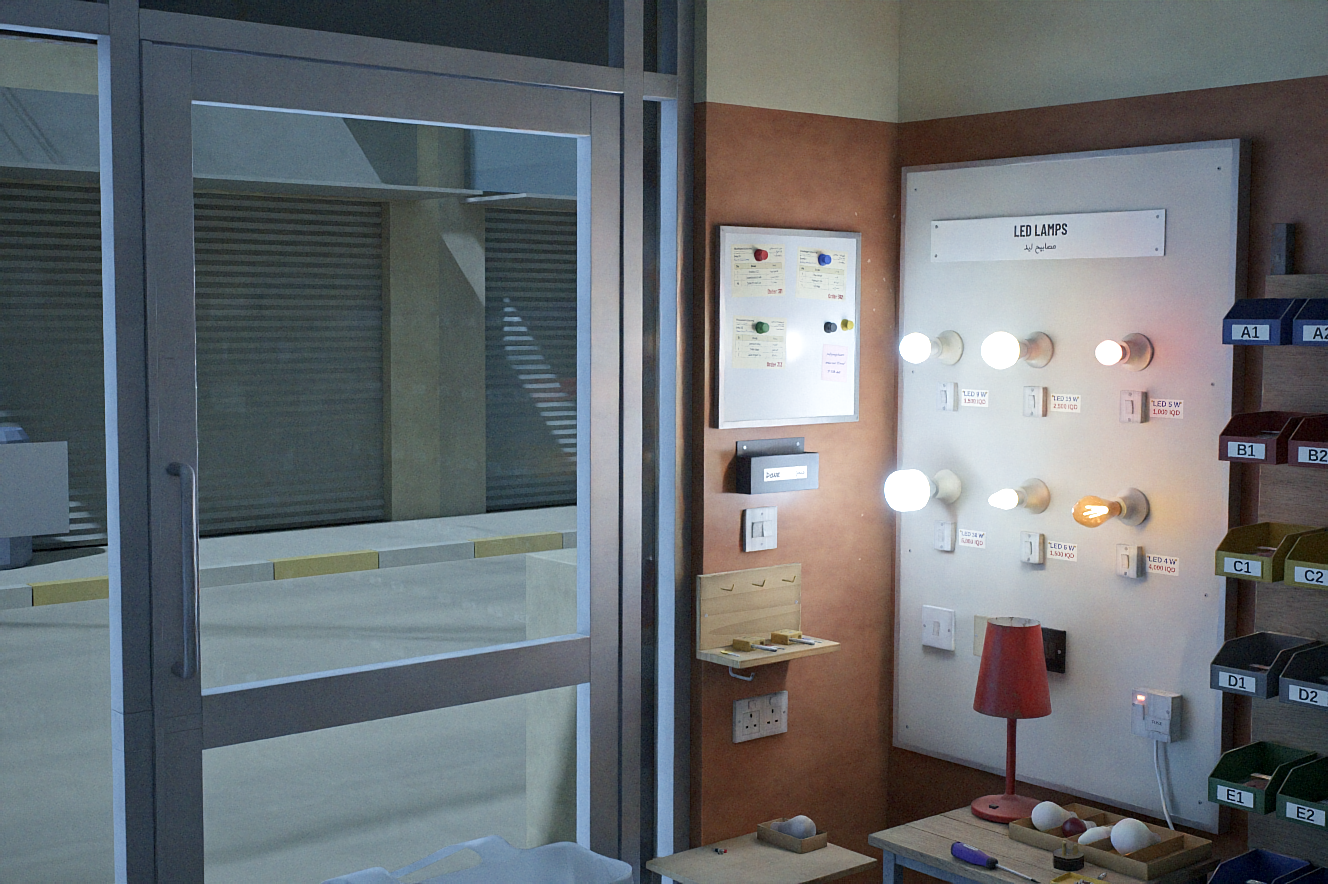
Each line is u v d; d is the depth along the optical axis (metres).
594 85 3.095
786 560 3.444
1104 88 3.174
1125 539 3.131
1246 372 2.971
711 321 3.270
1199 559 3.012
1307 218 2.869
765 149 3.335
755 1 3.293
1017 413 3.313
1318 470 2.826
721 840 3.374
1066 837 3.041
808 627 3.498
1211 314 2.971
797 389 3.417
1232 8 2.960
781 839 3.322
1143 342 3.067
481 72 2.934
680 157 3.239
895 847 3.042
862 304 3.543
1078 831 3.028
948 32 3.461
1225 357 2.953
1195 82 3.024
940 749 3.508
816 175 3.431
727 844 3.342
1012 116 3.344
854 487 3.562
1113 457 3.144
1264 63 2.918
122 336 2.546
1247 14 2.939
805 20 3.384
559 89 3.088
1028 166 3.265
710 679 3.327
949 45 3.460
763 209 3.341
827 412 3.477
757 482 3.315
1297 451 2.663
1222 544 2.794
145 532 2.589
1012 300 3.310
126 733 2.589
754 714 3.400
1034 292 3.268
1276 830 2.916
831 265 3.457
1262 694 2.731
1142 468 3.096
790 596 3.438
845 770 3.599
